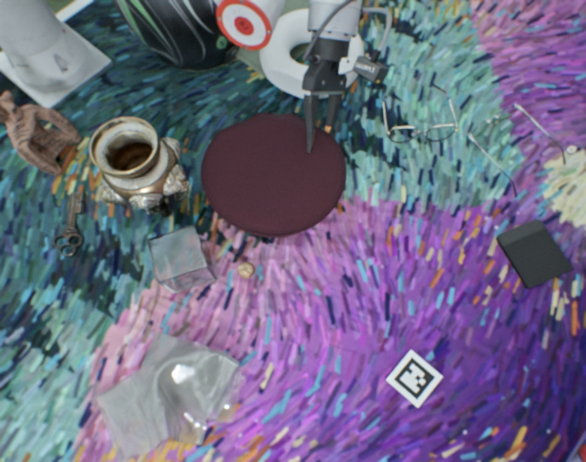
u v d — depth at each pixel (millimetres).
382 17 854
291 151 682
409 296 669
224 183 664
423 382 628
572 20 854
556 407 617
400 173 739
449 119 776
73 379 626
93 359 636
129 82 799
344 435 604
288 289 672
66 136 732
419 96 792
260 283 675
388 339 648
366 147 756
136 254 689
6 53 721
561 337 650
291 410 615
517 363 637
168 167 609
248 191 659
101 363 634
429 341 647
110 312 659
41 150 710
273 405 617
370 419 611
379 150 754
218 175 669
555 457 596
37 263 684
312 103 616
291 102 786
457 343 646
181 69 801
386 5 864
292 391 623
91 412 612
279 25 767
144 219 709
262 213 647
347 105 785
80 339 645
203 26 675
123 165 662
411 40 835
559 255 682
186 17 653
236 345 644
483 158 750
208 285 673
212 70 809
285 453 596
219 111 779
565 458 596
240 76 805
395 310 662
